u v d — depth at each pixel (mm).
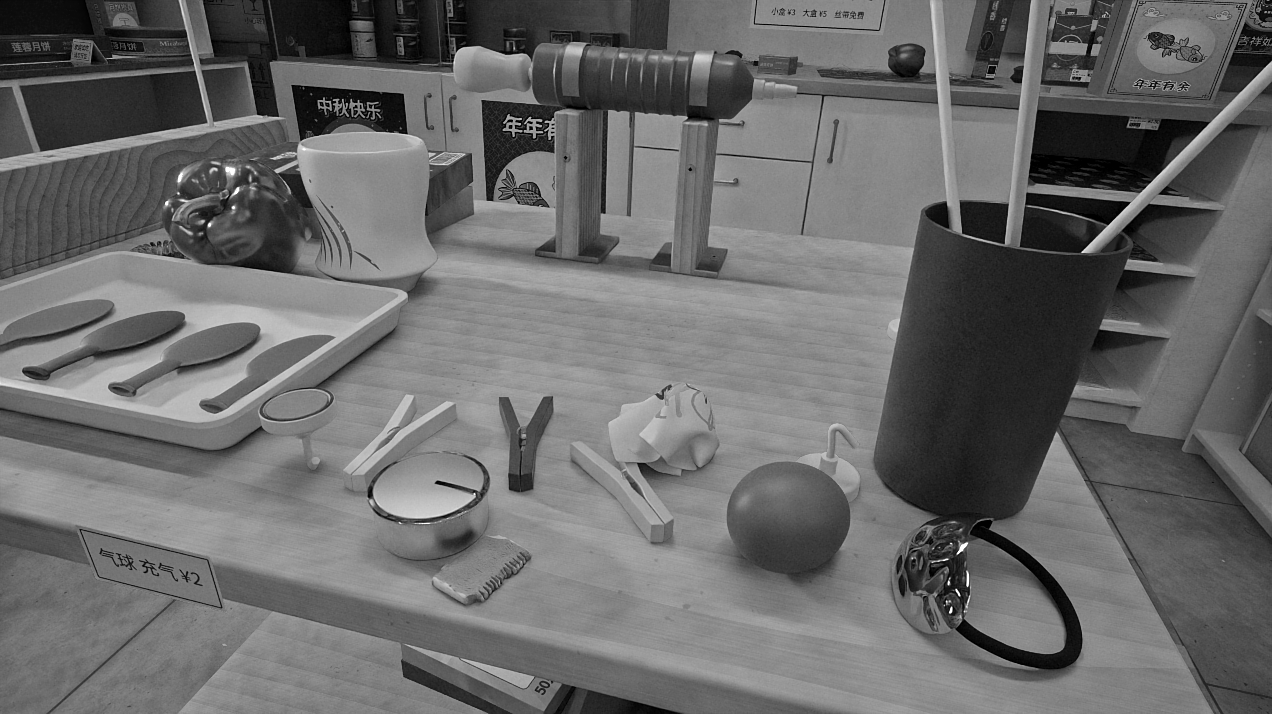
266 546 285
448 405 371
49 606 1243
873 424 392
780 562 263
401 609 261
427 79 2125
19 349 423
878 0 2155
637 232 706
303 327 468
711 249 647
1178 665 252
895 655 250
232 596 283
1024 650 245
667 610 264
